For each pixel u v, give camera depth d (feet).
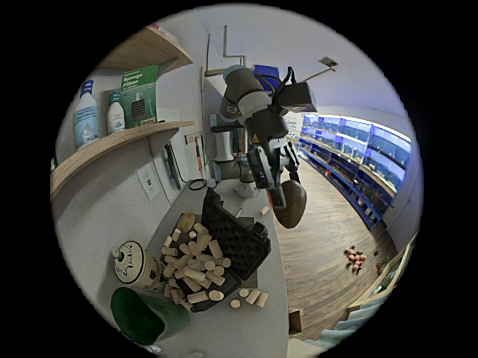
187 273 0.549
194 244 0.825
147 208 1.162
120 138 0.303
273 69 2.212
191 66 1.361
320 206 5.590
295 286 2.309
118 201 0.679
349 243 3.008
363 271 1.380
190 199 1.915
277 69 2.182
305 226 4.521
